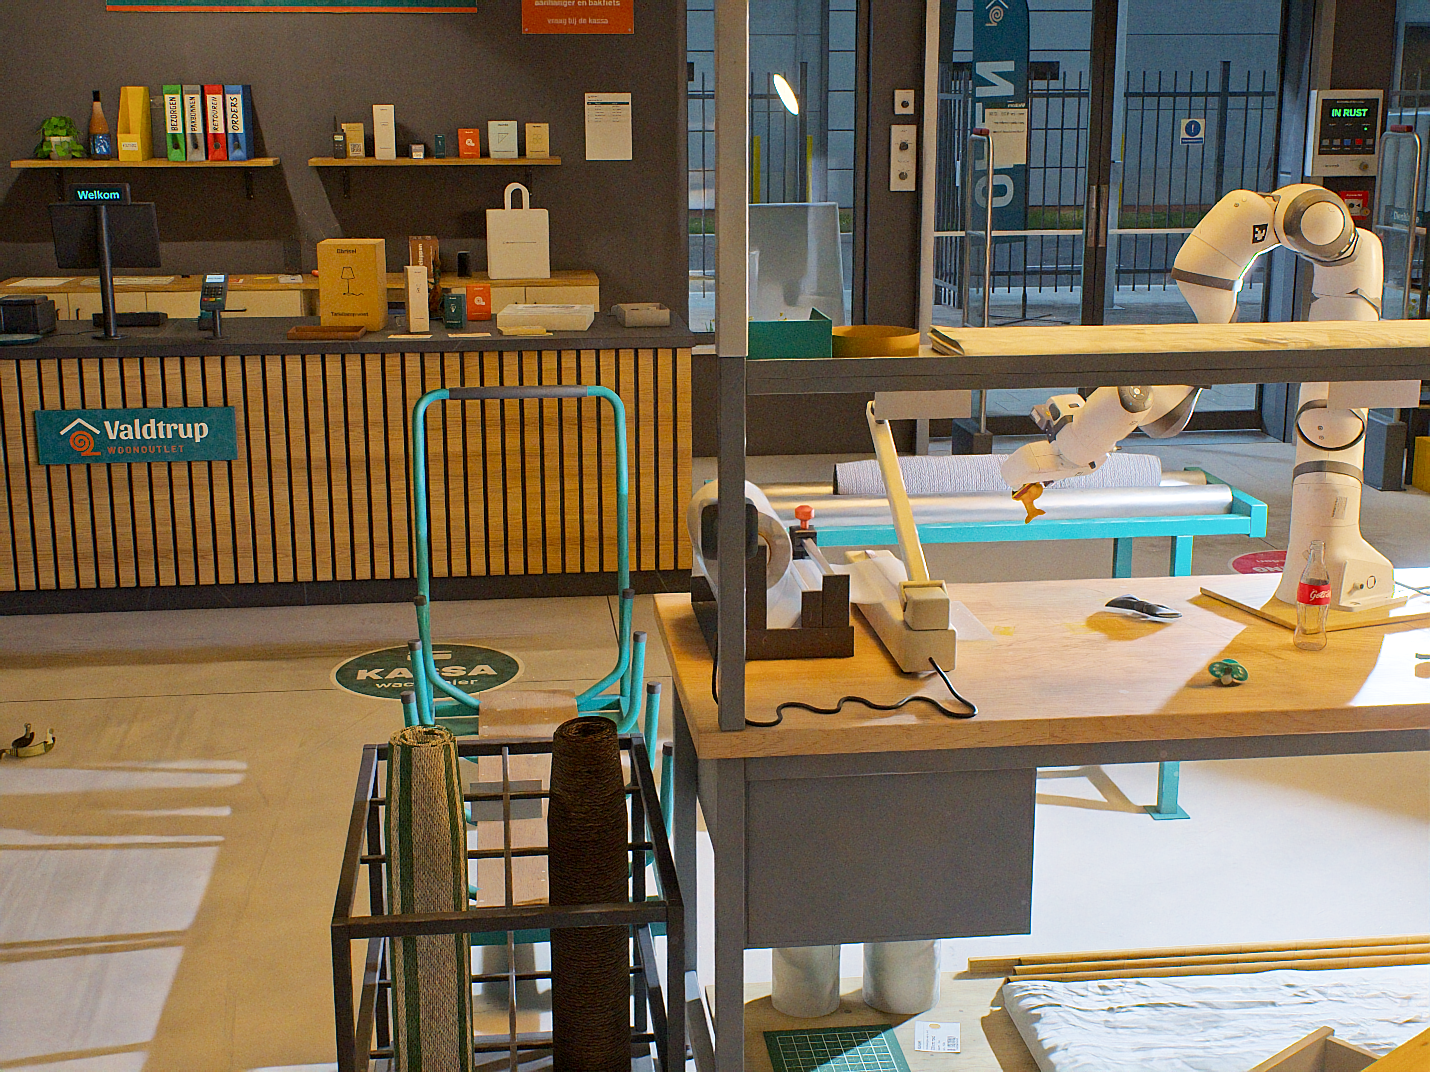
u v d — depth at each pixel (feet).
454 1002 9.252
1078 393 31.511
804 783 9.119
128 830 15.194
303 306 27.376
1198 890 14.033
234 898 13.931
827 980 10.768
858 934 9.337
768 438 30.049
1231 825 15.245
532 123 28.502
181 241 28.304
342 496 21.212
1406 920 13.538
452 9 27.952
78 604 21.312
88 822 15.360
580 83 28.449
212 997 12.439
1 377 20.484
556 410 21.270
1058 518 15.139
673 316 22.926
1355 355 8.736
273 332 21.548
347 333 20.931
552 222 28.875
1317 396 10.284
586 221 28.931
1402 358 8.766
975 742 8.954
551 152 28.633
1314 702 9.198
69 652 19.890
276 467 21.052
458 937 9.202
